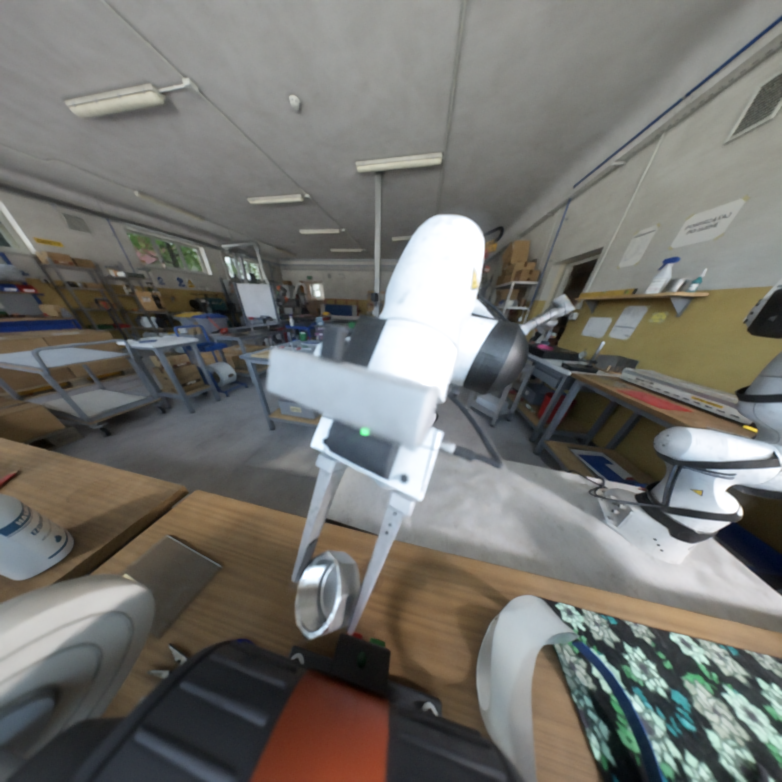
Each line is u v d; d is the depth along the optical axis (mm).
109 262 4179
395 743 92
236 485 1352
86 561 311
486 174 2696
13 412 1400
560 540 525
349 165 2652
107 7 1250
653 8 1163
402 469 123
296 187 3223
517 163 2463
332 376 78
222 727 88
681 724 201
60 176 3172
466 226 147
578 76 1522
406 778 81
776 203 994
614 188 1945
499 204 3443
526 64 1466
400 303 142
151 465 1474
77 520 361
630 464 1451
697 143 1339
